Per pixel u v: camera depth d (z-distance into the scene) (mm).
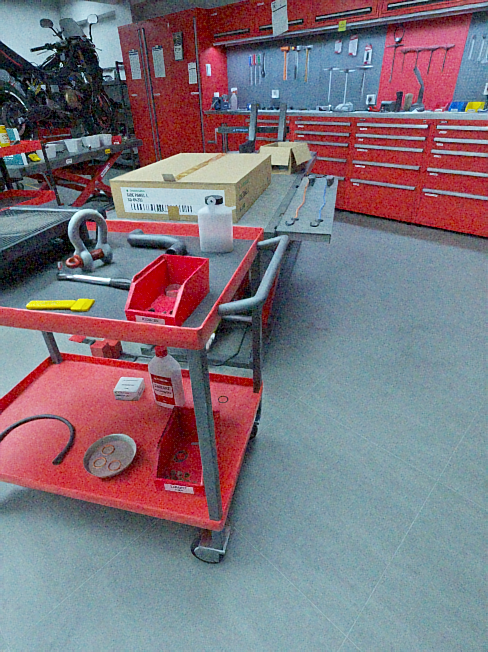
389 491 1254
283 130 2994
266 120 4276
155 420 1232
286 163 2171
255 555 1090
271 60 4453
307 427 1501
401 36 3453
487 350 1909
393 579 1028
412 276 2680
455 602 979
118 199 1496
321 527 1156
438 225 3466
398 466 1336
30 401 1323
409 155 3398
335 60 3945
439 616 954
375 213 3845
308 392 1675
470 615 954
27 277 868
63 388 1378
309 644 912
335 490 1261
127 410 1274
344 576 1038
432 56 3351
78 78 3839
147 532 1155
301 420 1533
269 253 3129
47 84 3475
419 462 1348
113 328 635
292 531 1147
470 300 2359
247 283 2520
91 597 1009
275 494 1254
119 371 1455
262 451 1406
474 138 3011
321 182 2045
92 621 963
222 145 4951
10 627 956
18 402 1320
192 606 986
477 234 3272
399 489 1259
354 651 899
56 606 993
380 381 1726
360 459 1365
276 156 2194
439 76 3374
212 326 653
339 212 4127
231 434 1173
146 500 989
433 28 3266
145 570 1063
